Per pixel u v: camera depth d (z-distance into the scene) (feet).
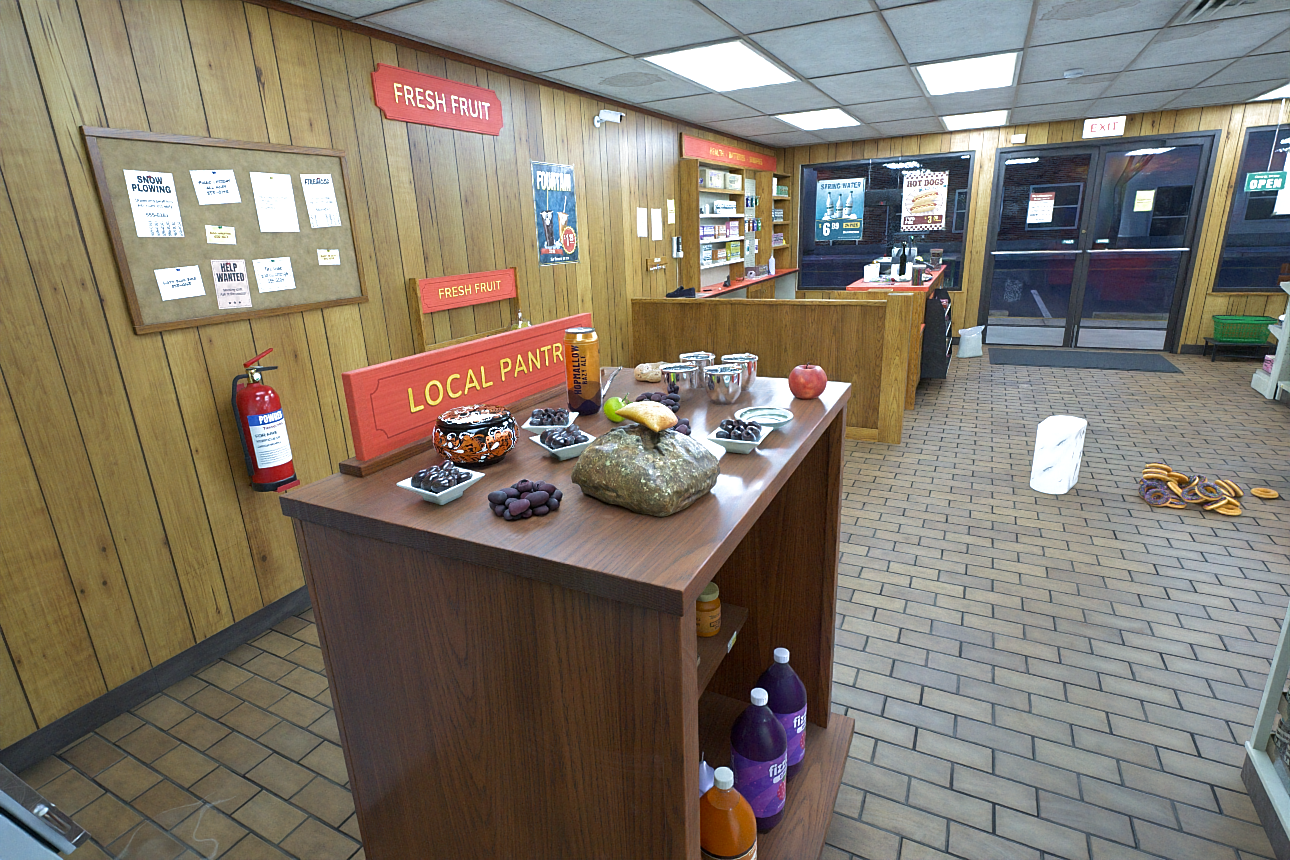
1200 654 7.263
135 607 7.112
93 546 6.709
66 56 6.134
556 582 2.253
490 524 2.530
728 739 5.076
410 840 3.288
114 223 6.541
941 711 6.600
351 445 9.408
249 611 8.278
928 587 8.806
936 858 5.097
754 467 2.996
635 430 2.697
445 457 3.108
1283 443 13.410
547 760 2.605
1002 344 24.328
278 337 8.266
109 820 5.770
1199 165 20.455
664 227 17.784
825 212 26.007
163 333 7.094
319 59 8.392
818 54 11.586
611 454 2.583
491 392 3.918
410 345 10.207
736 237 21.327
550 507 2.607
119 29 6.478
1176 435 14.151
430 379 3.467
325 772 6.186
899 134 23.424
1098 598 8.386
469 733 2.801
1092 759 5.946
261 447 7.699
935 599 8.524
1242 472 12.071
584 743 2.474
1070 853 5.089
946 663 7.302
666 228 17.900
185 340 7.298
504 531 2.465
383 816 3.349
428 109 10.002
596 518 2.541
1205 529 10.031
